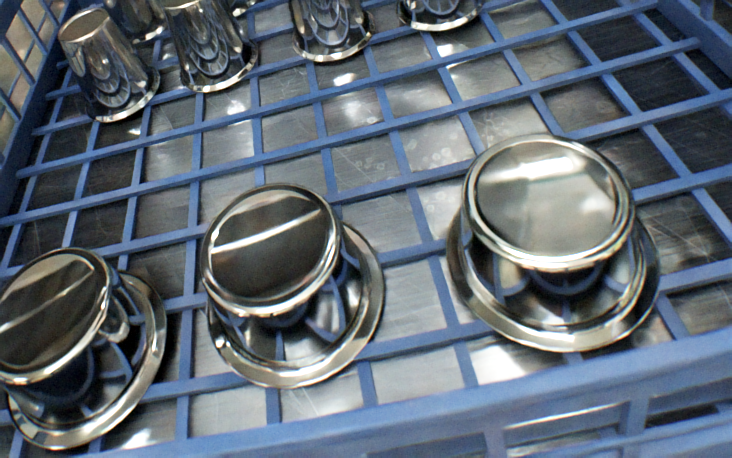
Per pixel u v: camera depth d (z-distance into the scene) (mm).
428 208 336
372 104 416
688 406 218
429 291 297
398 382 267
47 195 446
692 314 249
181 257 363
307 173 385
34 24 687
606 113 348
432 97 404
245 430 183
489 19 442
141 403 292
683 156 309
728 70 336
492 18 448
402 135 386
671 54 360
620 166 317
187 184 411
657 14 396
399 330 287
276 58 493
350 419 176
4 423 302
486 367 261
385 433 174
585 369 166
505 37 427
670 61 362
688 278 254
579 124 348
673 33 379
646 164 313
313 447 177
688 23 365
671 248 274
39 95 534
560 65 389
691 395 220
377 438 176
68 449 288
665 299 254
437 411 170
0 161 454
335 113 421
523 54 408
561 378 166
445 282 295
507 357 261
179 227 382
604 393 167
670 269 267
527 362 257
